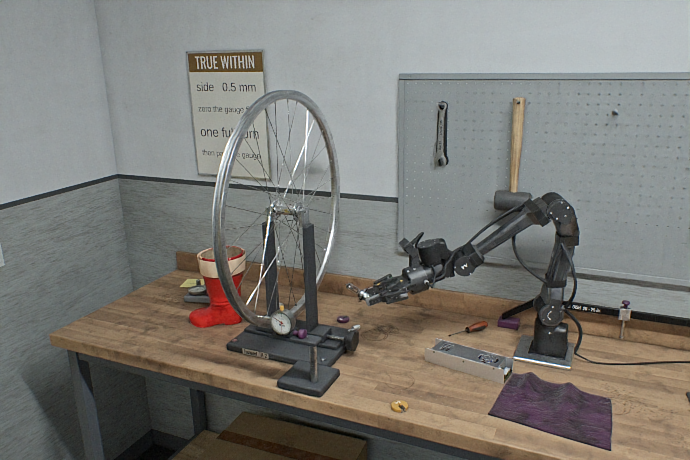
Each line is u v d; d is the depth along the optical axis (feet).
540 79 5.293
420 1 5.597
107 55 7.327
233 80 6.643
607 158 5.250
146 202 7.725
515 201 5.466
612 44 5.038
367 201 6.399
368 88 6.045
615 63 5.068
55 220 7.004
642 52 4.964
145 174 7.602
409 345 5.609
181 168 7.332
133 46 7.125
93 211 7.504
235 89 6.664
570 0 5.078
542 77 5.276
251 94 6.596
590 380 4.959
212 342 5.758
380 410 4.620
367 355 5.446
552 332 5.235
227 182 4.379
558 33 5.186
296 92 5.171
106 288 7.831
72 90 7.036
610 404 4.610
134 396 8.520
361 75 6.038
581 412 4.522
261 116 6.621
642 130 5.076
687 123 4.924
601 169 5.295
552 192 5.101
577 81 5.180
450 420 4.476
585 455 4.063
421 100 5.799
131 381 8.434
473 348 5.254
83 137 7.249
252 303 6.618
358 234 6.555
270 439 6.836
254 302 6.643
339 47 6.054
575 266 5.623
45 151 6.788
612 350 5.430
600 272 5.530
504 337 5.718
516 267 5.916
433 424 4.434
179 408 8.551
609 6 4.971
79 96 7.135
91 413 6.338
